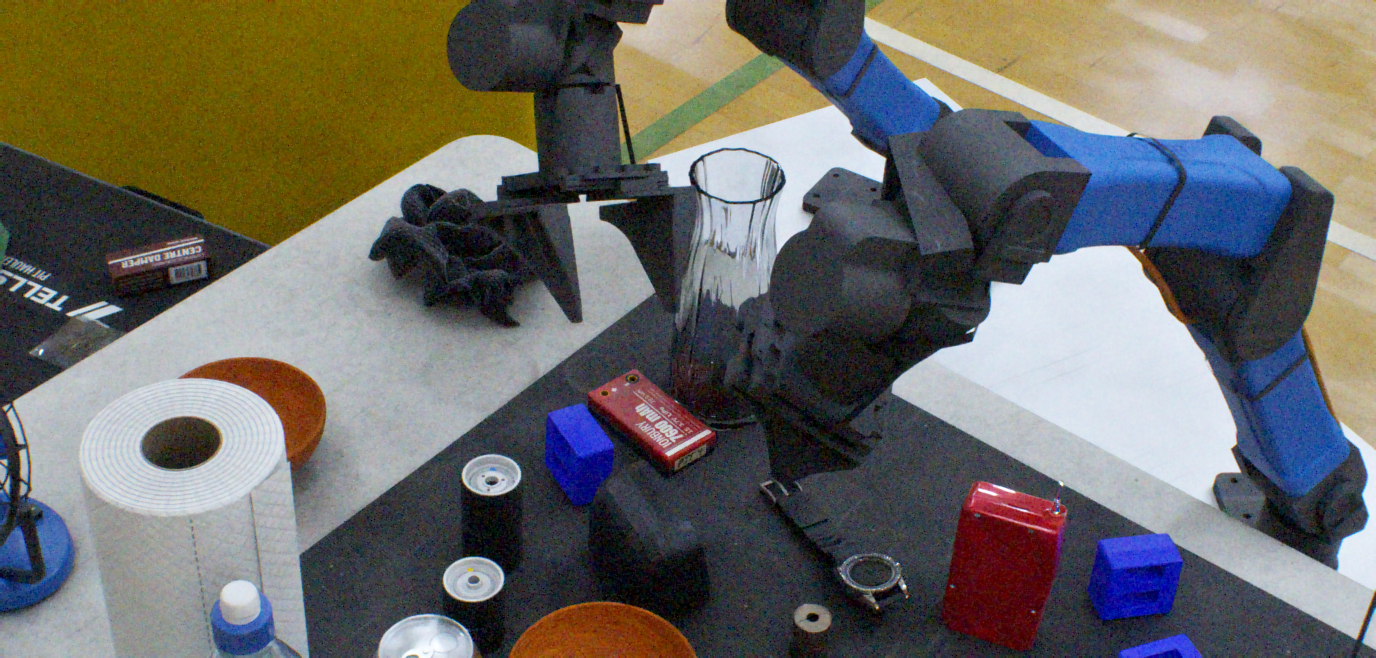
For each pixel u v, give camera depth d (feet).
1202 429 5.479
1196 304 4.102
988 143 3.514
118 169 7.856
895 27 11.154
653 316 5.210
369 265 5.337
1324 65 11.071
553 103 4.414
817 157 6.392
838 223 3.438
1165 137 10.437
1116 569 4.364
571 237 4.299
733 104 10.472
